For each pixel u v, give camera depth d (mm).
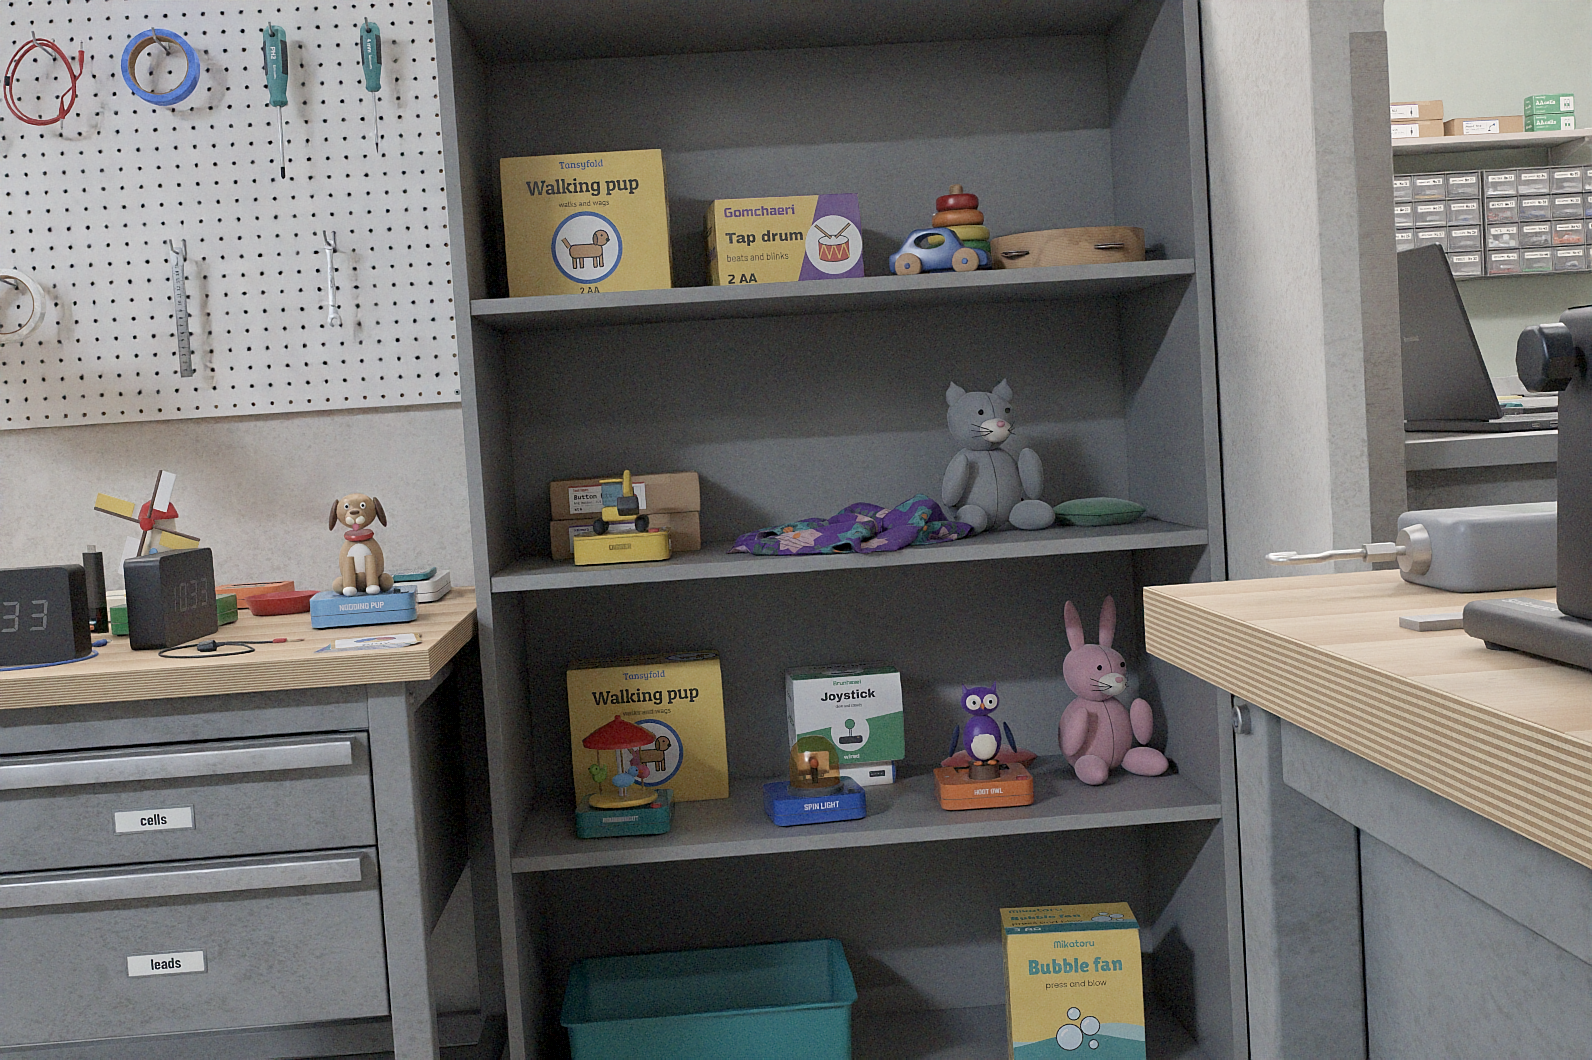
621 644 2530
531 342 2498
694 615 2535
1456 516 724
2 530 2477
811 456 2533
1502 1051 633
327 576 2510
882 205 2519
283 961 1820
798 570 2155
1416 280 2096
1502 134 4851
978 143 2523
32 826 1795
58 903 1776
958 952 2588
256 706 1809
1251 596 749
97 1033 1811
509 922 2152
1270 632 638
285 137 2448
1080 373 2551
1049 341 2546
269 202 2452
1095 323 2549
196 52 2434
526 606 2519
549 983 2533
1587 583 501
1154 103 2296
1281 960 757
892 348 2532
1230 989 2218
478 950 2499
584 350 2504
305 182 2454
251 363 2463
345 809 1815
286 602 2248
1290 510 1952
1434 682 509
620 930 2554
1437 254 2016
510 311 2115
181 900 1809
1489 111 5070
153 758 1774
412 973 1827
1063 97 2527
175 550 2048
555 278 2281
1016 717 2574
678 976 2477
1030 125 2527
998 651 2567
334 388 2472
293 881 1790
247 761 1780
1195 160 2154
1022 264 2218
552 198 2274
